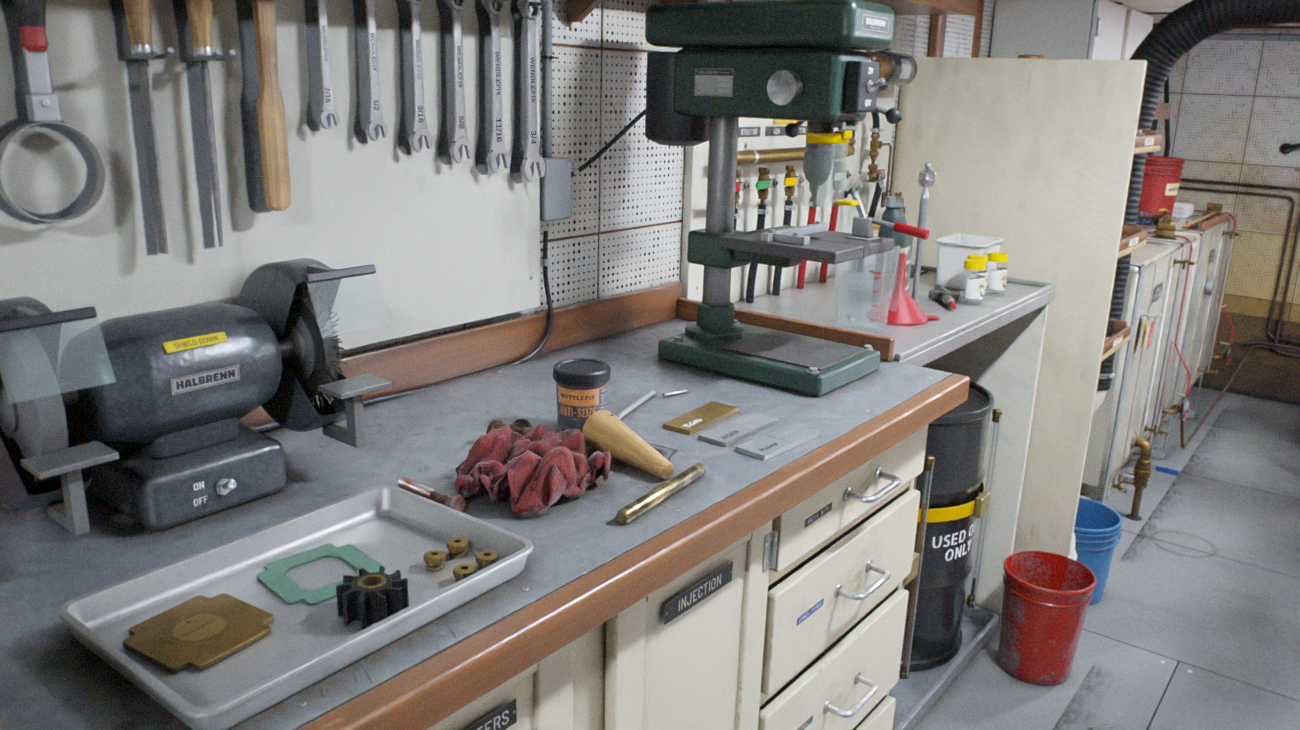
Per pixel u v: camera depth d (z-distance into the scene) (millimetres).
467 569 839
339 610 779
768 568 1207
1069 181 2245
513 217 1444
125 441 921
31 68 886
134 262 1021
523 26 1386
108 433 898
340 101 1178
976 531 2476
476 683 745
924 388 1452
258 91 1064
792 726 1365
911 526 1587
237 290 1120
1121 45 2941
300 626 768
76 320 807
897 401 1387
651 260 1788
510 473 981
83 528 830
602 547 924
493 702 854
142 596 787
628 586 883
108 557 872
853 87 1334
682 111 1492
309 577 844
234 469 968
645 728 1065
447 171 1330
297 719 660
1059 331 2328
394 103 1240
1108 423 2825
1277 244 4353
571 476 1010
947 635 2301
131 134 993
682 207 1832
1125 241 2259
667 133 1521
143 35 951
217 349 949
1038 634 2208
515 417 1276
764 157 1879
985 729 2088
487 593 834
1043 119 2254
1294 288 4348
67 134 944
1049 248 2304
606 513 997
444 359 1410
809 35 1315
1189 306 3532
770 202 2034
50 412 820
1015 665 2267
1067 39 2751
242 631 747
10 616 770
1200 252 3484
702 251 1543
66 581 828
